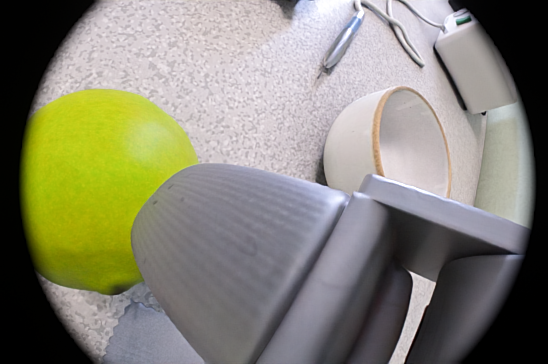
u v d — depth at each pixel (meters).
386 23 0.243
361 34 0.214
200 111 0.127
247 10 0.150
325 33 0.187
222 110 0.134
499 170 0.323
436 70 0.299
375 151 0.112
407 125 0.172
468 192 0.309
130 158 0.052
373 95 0.129
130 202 0.051
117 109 0.057
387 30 0.242
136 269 0.059
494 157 0.347
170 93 0.120
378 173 0.112
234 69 0.140
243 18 0.147
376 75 0.217
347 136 0.126
